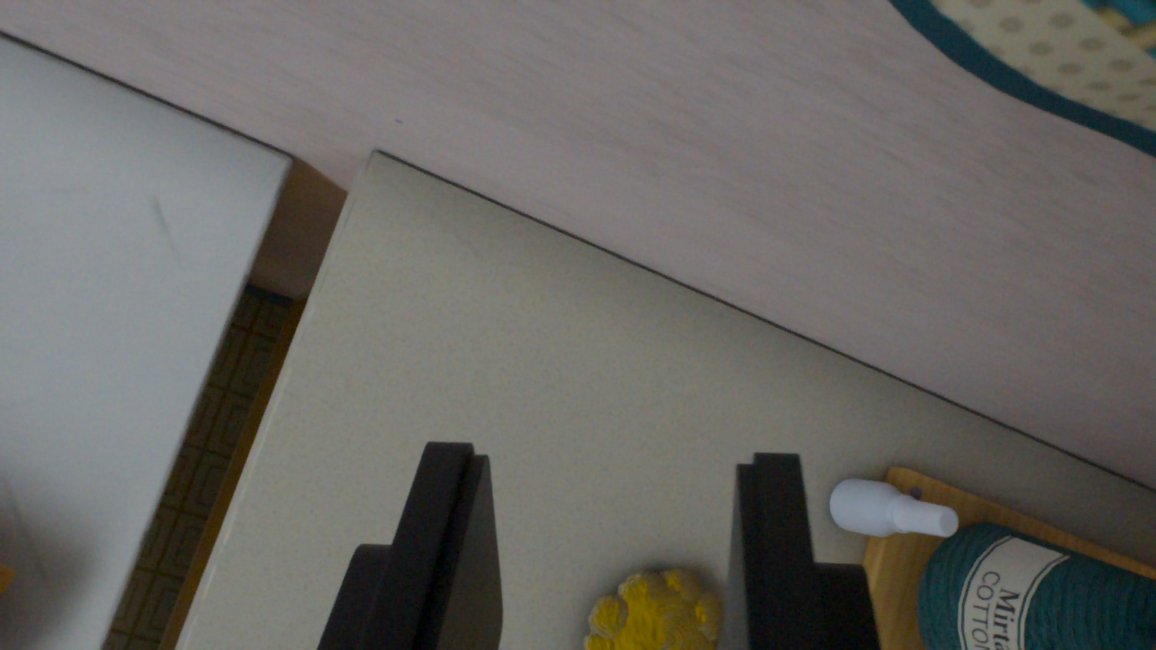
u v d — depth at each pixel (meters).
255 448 0.498
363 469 0.502
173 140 0.548
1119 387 0.496
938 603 0.565
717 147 0.369
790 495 0.113
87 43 0.497
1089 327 0.427
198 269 0.551
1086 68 0.190
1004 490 0.650
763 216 0.424
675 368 0.566
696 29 0.291
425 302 0.515
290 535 0.488
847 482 0.594
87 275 0.531
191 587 1.088
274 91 0.475
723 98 0.329
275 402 0.491
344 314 0.500
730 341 0.579
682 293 0.569
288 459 0.489
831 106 0.310
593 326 0.548
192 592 1.061
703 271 0.536
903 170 0.337
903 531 0.557
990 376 0.554
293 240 0.851
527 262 0.536
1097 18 0.177
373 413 0.504
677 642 0.536
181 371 0.547
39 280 0.523
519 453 0.531
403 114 0.447
